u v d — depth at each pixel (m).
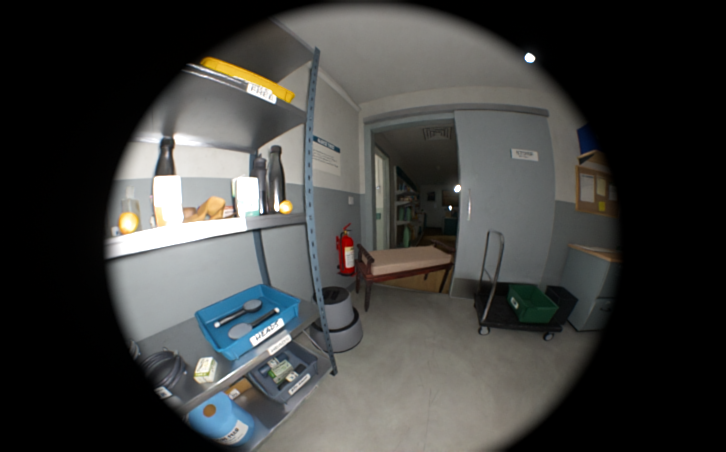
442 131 2.034
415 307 1.426
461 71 0.756
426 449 0.277
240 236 0.664
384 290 1.805
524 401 0.329
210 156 0.452
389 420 0.447
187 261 0.430
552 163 0.759
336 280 1.503
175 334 0.298
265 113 0.359
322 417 0.457
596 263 0.487
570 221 0.806
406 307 1.438
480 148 1.074
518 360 0.594
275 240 0.868
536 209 0.954
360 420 0.453
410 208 3.183
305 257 1.112
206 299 0.500
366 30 0.469
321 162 1.137
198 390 0.164
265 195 0.487
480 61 0.568
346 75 0.978
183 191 0.385
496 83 0.749
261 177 0.458
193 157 0.385
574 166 0.653
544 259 0.984
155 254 0.305
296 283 1.042
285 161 0.845
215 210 0.341
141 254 0.253
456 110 1.056
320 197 1.196
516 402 0.347
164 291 0.330
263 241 0.793
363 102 1.457
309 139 0.457
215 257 0.550
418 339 1.005
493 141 0.995
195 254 0.463
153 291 0.287
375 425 0.425
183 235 0.193
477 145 1.078
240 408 0.302
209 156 0.448
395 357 0.860
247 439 0.219
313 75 0.378
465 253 1.370
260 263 0.768
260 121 0.397
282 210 0.435
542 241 0.973
